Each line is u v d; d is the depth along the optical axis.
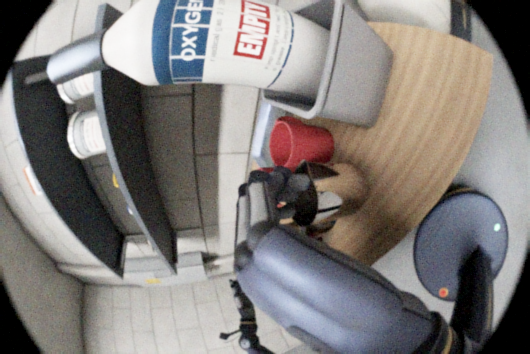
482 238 0.162
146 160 0.449
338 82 0.122
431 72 0.082
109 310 0.731
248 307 0.435
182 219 0.743
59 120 0.197
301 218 0.231
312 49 0.110
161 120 0.429
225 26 0.079
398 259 0.741
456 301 0.139
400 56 0.111
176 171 0.569
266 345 0.915
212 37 0.083
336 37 0.089
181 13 0.061
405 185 0.152
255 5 0.077
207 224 0.836
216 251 1.062
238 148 0.612
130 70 0.083
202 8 0.064
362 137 0.208
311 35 0.102
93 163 0.384
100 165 0.405
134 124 0.332
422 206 0.129
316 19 0.123
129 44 0.061
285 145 0.313
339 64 0.110
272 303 0.053
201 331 0.923
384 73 0.131
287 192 0.136
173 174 0.572
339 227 0.270
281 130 0.288
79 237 0.297
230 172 0.672
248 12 0.077
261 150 0.570
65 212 0.246
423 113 0.112
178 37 0.073
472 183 0.304
